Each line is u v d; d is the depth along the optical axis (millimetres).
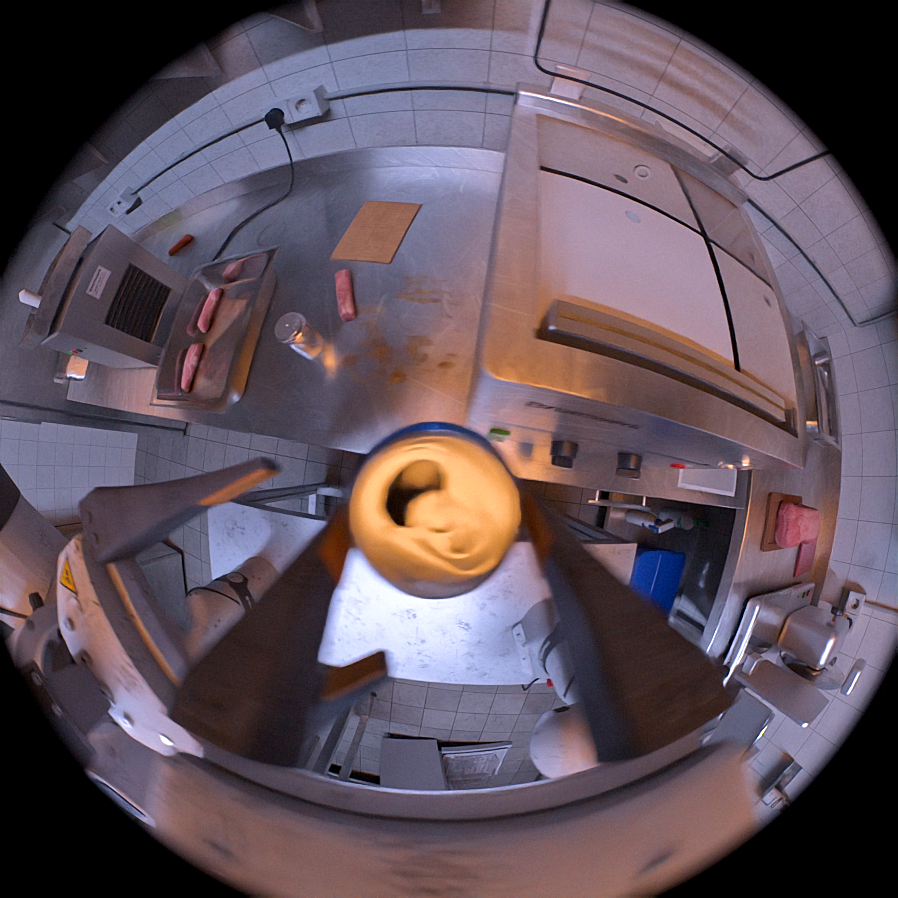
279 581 62
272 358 415
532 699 1253
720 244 208
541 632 469
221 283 416
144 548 63
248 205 435
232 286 422
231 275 400
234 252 427
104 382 420
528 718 1246
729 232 183
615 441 245
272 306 419
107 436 1023
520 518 87
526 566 553
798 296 345
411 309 417
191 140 191
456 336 415
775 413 149
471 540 87
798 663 227
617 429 195
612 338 151
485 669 544
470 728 1245
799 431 137
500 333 140
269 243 426
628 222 232
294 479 1307
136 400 416
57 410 387
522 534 1294
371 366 413
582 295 227
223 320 419
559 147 194
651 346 151
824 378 383
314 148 360
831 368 345
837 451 362
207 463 1312
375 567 84
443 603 551
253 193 437
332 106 249
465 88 226
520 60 146
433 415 410
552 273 228
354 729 1244
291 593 58
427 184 430
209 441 1317
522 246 142
